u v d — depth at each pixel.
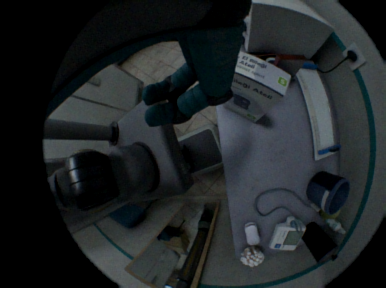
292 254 0.245
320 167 0.286
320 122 0.278
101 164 0.099
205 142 0.953
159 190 0.232
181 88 0.051
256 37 0.227
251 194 0.312
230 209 0.317
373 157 0.094
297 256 0.216
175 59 1.285
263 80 0.115
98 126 0.180
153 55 1.348
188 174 0.279
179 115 0.051
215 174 1.189
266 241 0.297
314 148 0.283
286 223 0.278
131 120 0.246
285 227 0.259
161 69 1.306
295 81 0.302
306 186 0.291
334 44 0.140
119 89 0.863
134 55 1.432
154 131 0.235
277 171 0.305
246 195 0.313
